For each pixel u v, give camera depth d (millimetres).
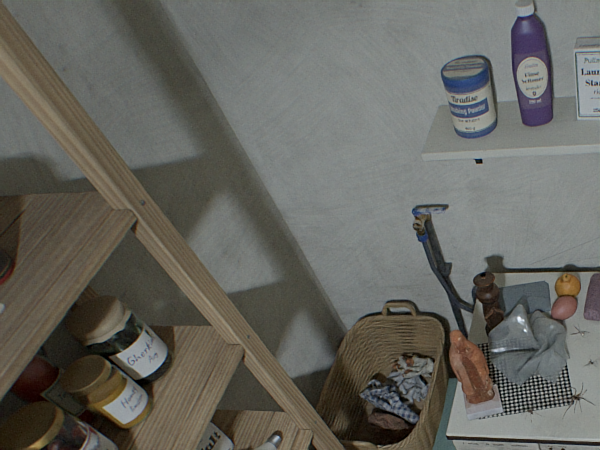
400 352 2078
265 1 1264
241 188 1577
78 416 1007
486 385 1378
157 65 1290
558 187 1557
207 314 1037
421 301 2003
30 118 1022
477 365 1311
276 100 1453
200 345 1110
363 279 1949
